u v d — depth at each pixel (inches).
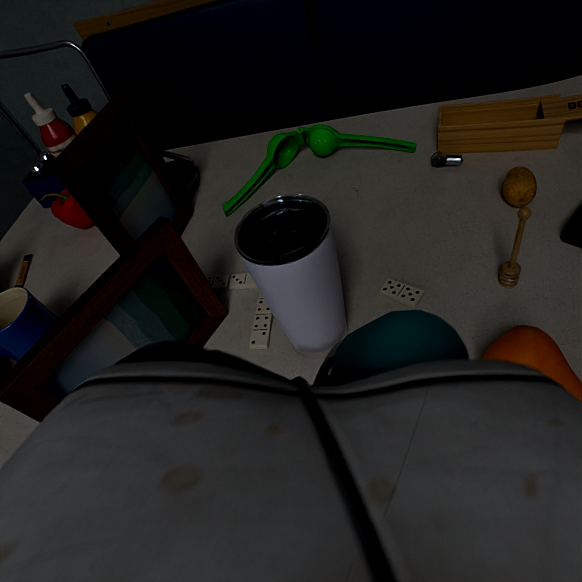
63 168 17.74
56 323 13.92
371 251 21.44
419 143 26.31
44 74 46.88
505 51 37.49
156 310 17.44
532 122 22.00
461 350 2.61
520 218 15.09
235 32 39.22
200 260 24.48
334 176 26.37
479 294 18.18
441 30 36.87
